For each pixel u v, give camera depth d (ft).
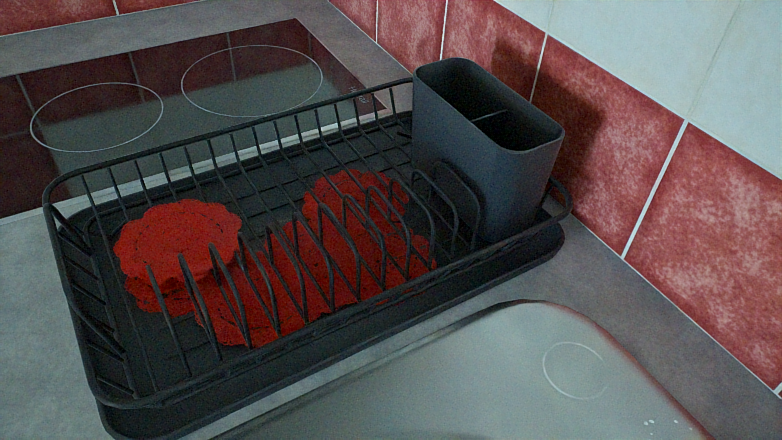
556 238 1.811
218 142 2.131
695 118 1.409
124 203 1.842
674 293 1.646
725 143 1.366
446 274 1.551
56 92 2.330
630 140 1.606
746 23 1.232
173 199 1.899
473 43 2.084
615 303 1.671
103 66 2.490
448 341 1.547
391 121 2.236
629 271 1.763
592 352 1.539
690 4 1.326
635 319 1.632
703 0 1.297
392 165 1.962
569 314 1.624
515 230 1.687
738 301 1.471
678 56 1.395
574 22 1.644
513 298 1.670
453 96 1.873
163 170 2.003
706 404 1.448
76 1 2.720
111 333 1.516
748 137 1.309
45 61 2.527
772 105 1.240
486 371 1.485
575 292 1.695
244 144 2.128
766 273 1.379
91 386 1.196
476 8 2.005
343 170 2.033
